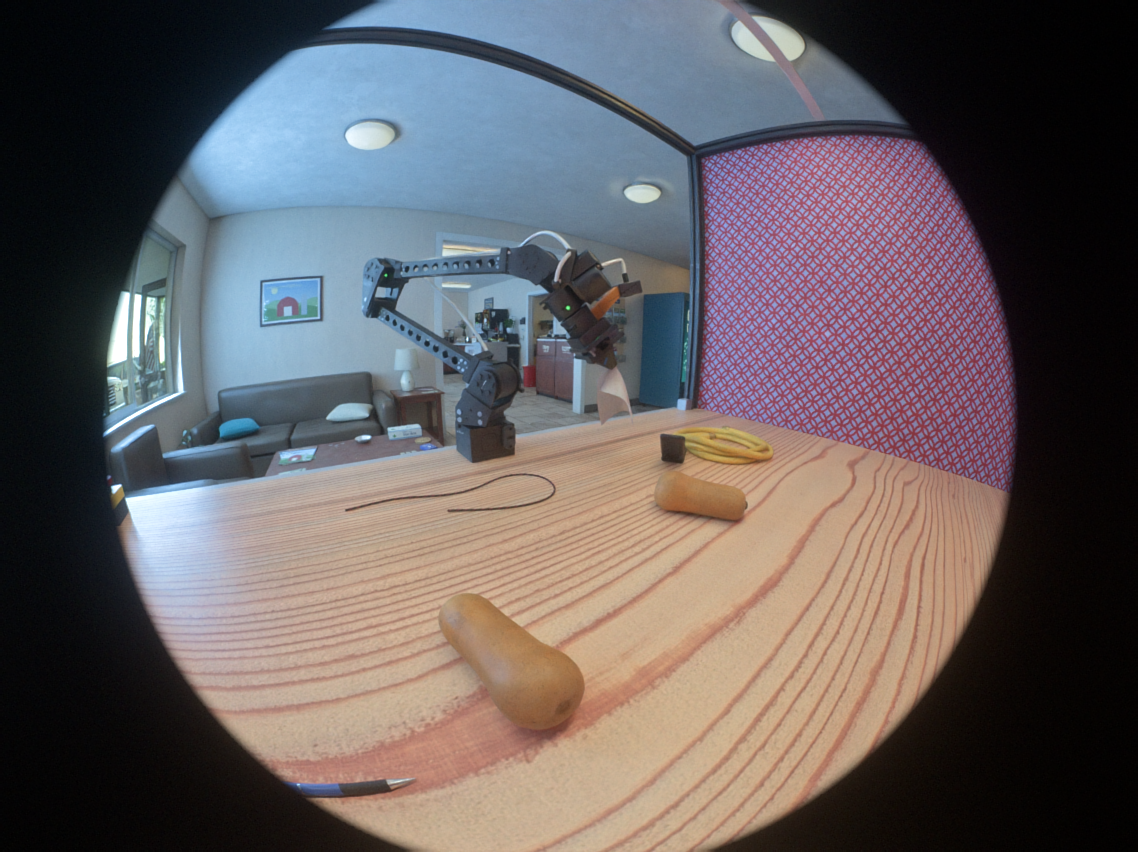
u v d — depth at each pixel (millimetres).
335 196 2314
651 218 3388
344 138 1458
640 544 390
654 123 809
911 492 445
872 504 430
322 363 2842
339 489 493
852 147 533
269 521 368
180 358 1578
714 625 254
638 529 423
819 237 733
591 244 4454
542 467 631
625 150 1966
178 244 1250
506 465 636
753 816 73
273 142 1161
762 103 1107
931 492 426
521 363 7896
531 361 7689
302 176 1766
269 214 2124
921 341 549
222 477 1330
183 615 154
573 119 1606
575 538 404
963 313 411
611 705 186
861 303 680
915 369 577
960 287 399
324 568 303
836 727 117
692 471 614
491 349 6397
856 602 238
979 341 378
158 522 265
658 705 182
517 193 2829
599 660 228
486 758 141
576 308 552
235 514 362
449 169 2227
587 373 4886
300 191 2002
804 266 796
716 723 159
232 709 99
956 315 434
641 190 2545
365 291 674
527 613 279
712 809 91
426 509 458
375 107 1229
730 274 1005
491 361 648
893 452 653
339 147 1547
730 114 1308
